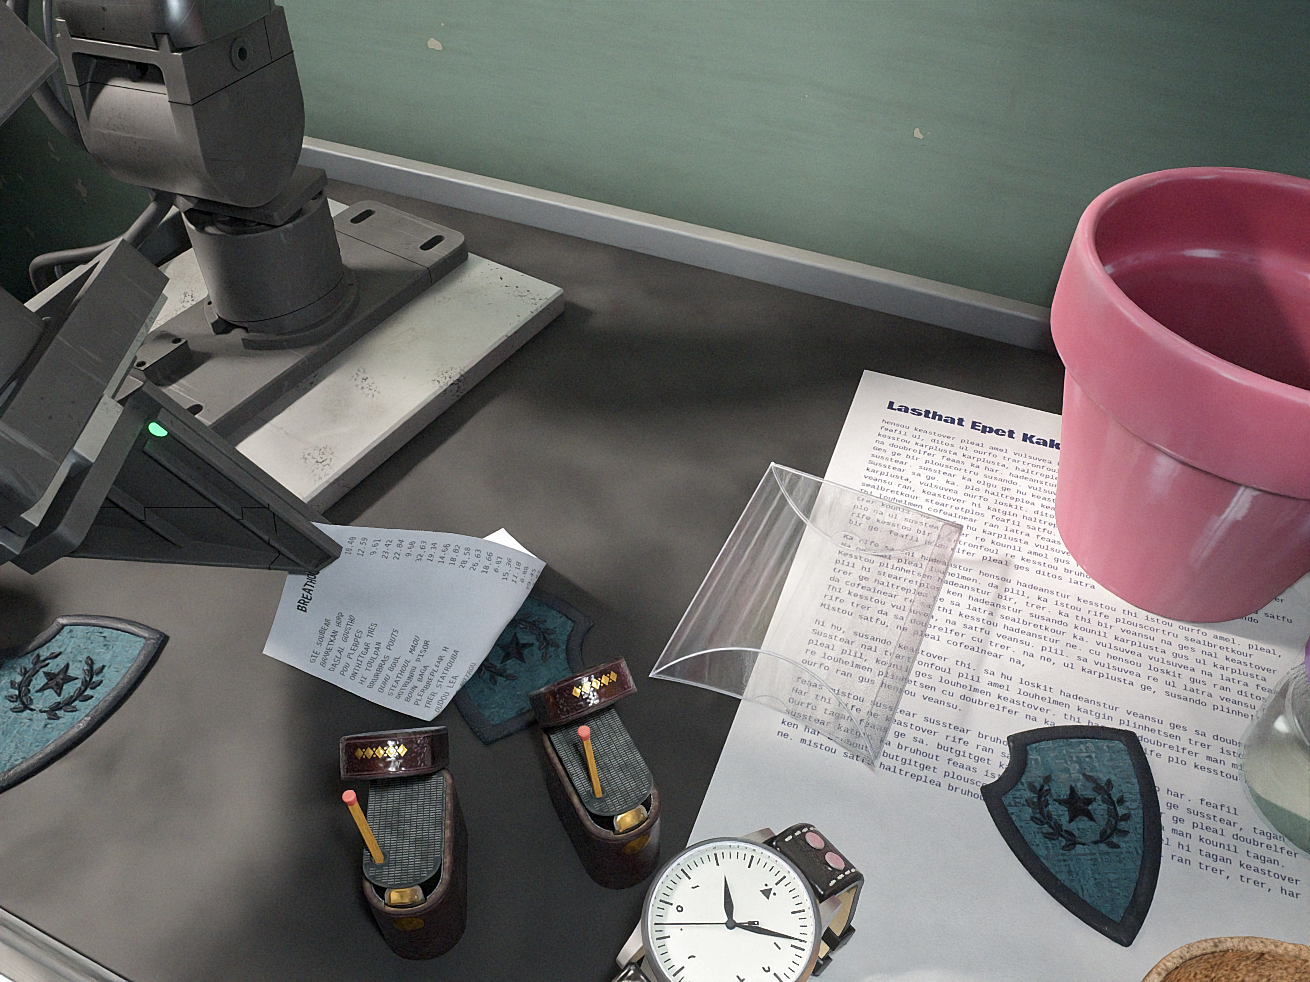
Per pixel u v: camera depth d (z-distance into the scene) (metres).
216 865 0.320
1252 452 0.301
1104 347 0.324
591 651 0.379
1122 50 0.432
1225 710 0.360
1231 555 0.346
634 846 0.295
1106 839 0.325
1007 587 0.400
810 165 0.527
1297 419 0.288
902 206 0.521
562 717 0.277
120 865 0.320
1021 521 0.424
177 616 0.389
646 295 0.536
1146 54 0.429
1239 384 0.292
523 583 0.378
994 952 0.302
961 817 0.332
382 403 0.453
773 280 0.543
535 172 0.600
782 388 0.484
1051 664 0.374
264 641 0.381
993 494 0.435
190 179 0.386
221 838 0.327
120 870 0.319
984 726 0.356
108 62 0.377
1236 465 0.306
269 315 0.456
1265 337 0.402
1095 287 0.325
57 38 0.366
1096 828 0.328
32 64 0.238
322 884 0.316
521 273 0.524
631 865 0.305
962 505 0.430
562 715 0.277
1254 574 0.353
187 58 0.355
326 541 0.335
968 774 0.343
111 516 0.327
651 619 0.389
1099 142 0.461
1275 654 0.377
